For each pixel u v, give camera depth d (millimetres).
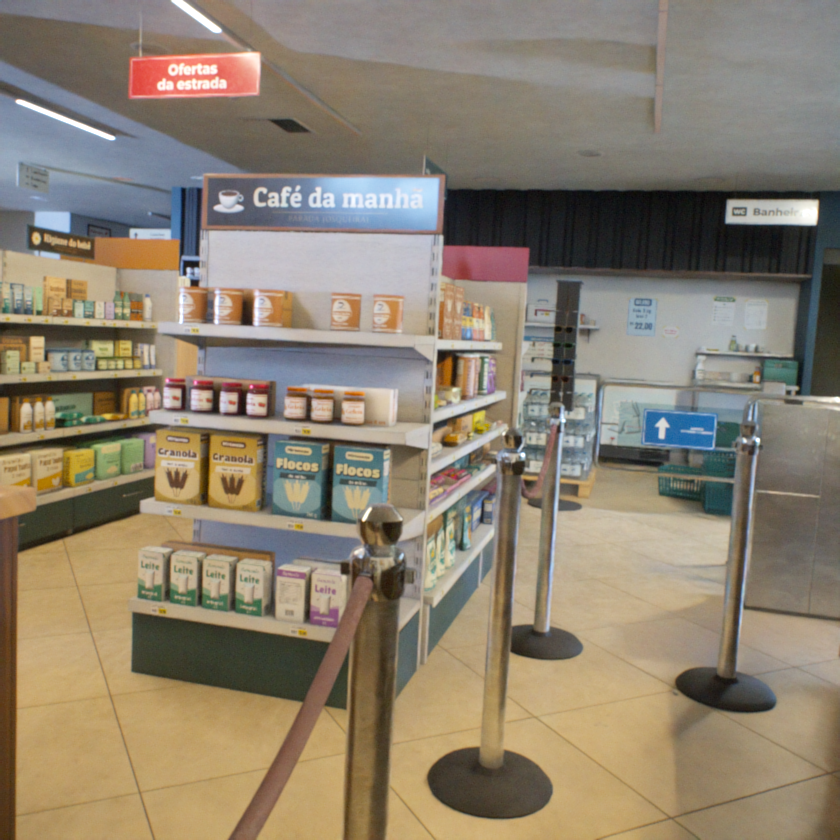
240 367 3035
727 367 8745
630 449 8410
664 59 4396
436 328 2839
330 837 1950
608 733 2552
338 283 2911
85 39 4687
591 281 9039
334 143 6922
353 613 983
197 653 2738
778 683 3015
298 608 2622
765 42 4186
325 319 2934
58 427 4561
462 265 4894
